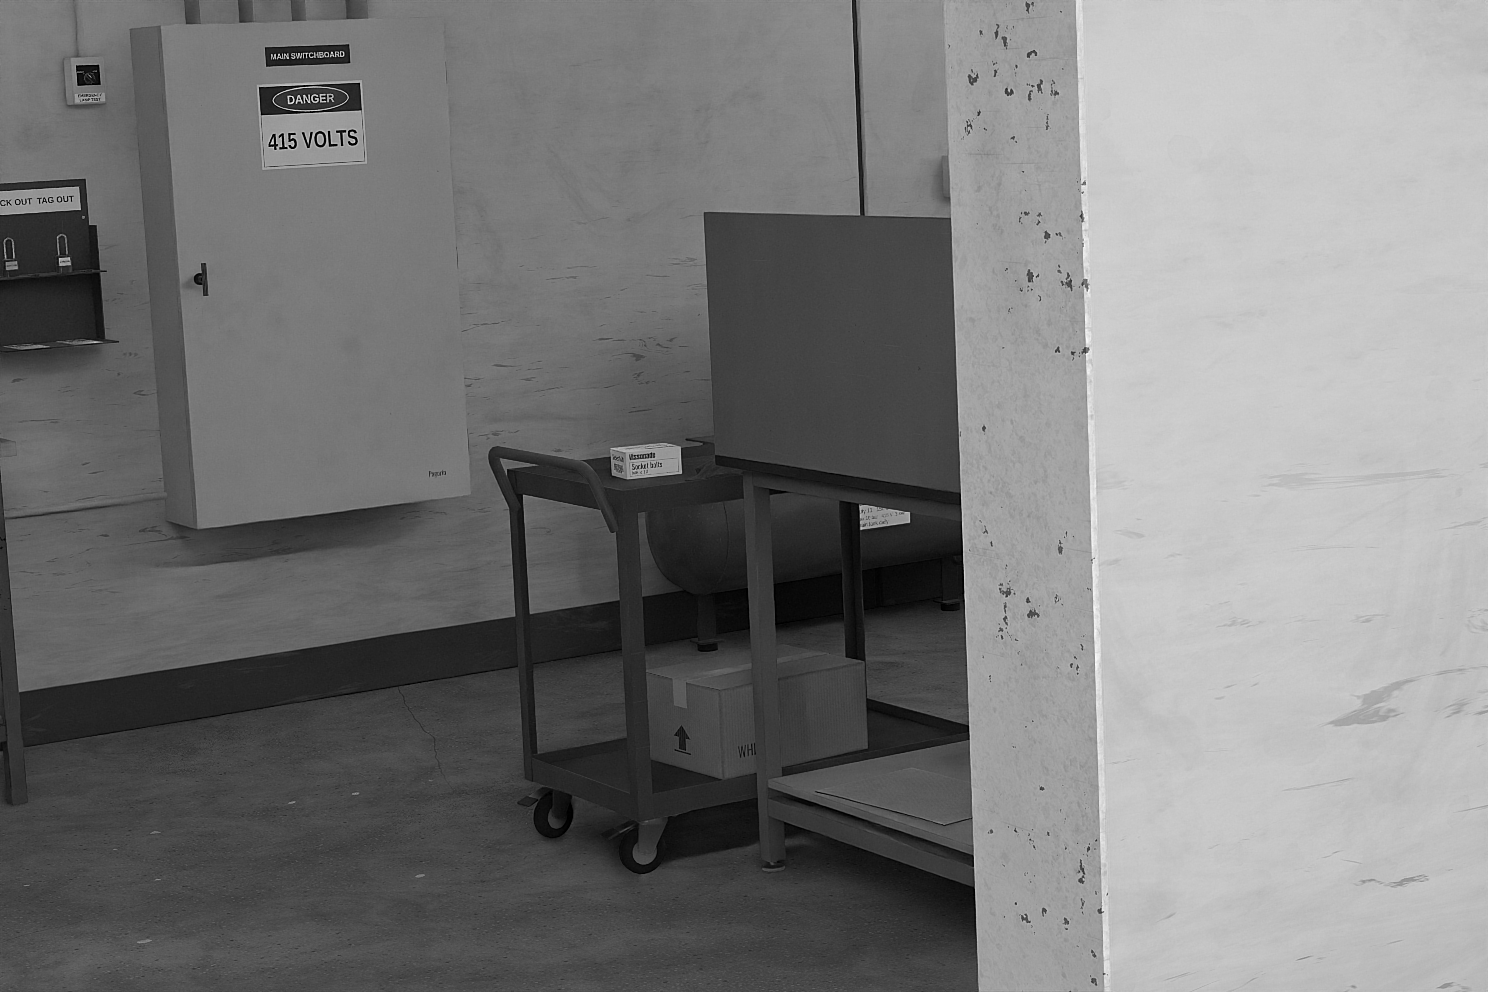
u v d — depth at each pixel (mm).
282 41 7582
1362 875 2370
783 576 8315
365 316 7783
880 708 6856
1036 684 2255
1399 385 2338
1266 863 2312
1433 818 2407
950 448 5310
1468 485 2391
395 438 7865
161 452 7747
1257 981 2319
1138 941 2248
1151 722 2233
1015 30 2183
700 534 8109
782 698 6332
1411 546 2363
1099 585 2193
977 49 2226
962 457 2303
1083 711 2209
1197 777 2264
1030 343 2212
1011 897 2315
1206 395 2231
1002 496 2264
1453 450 2378
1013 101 2195
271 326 7643
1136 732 2226
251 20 7674
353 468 7807
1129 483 2199
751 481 5982
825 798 5886
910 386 5395
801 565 8301
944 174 9008
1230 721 2277
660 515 8238
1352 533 2327
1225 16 2204
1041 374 2205
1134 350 2189
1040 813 2270
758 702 6059
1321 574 2313
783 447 5789
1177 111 2188
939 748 6269
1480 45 2349
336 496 7789
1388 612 2356
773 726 6064
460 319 7934
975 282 2262
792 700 6349
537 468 6409
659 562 8304
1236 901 2298
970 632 2321
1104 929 2221
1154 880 2251
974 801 2343
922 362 5354
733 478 6094
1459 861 2428
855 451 5574
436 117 7837
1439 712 2398
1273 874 2317
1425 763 2396
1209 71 2201
